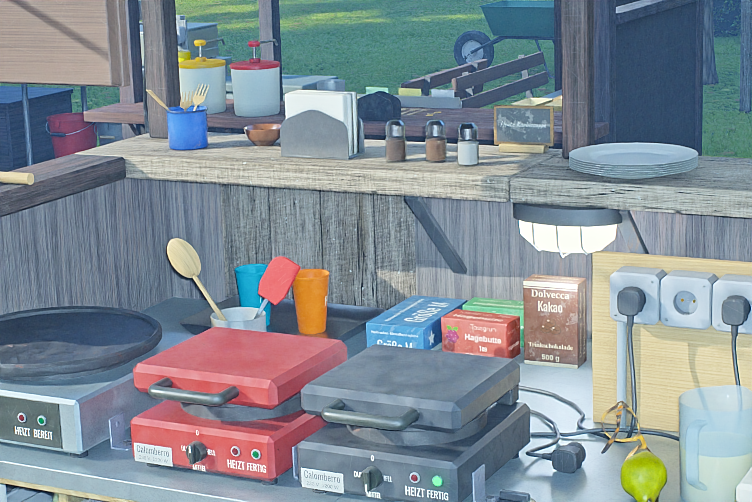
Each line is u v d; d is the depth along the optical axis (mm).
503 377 2474
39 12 2486
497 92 8010
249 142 3432
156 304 3582
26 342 2831
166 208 3593
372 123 5685
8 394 2657
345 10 21192
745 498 2133
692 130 6512
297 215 3483
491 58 14538
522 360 3091
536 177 2946
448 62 15342
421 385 2418
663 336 2648
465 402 2356
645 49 5885
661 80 6088
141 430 2568
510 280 3265
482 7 14176
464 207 3275
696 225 3068
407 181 3041
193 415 2577
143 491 2527
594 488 2448
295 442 2530
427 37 17728
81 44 2464
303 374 2537
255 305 3341
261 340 2678
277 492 2475
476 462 2400
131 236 3482
